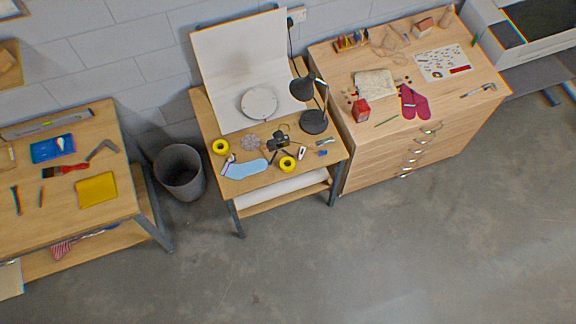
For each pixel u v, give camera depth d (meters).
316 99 2.432
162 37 2.108
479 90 2.385
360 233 2.916
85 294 2.739
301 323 2.667
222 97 2.429
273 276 2.790
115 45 2.048
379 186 3.066
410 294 2.745
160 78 2.356
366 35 2.492
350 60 2.477
